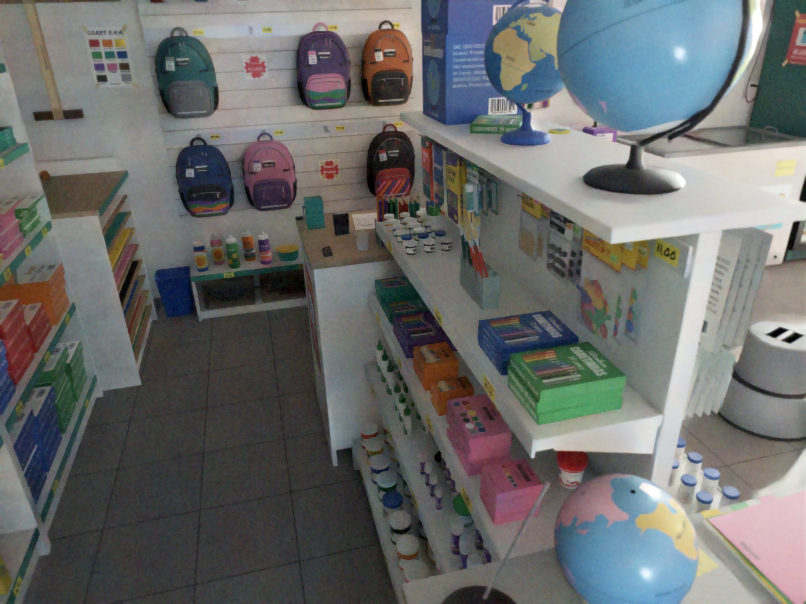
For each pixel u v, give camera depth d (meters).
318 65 3.307
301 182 3.752
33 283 2.441
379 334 2.256
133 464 2.508
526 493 1.156
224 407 2.859
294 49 3.429
